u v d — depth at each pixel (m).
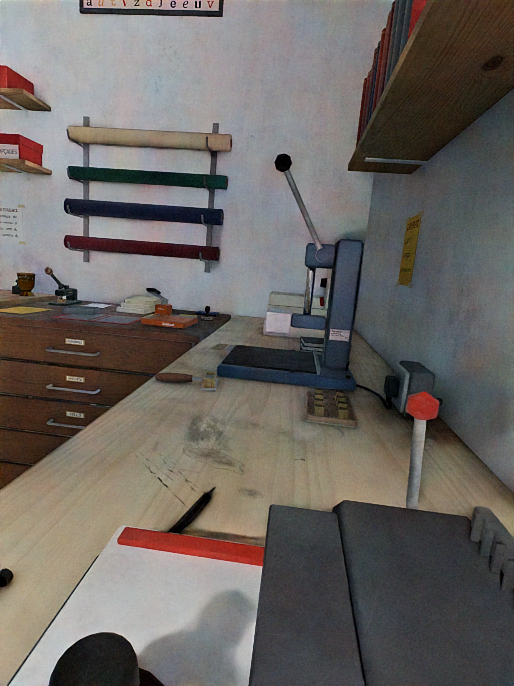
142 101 2.043
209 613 0.261
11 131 2.144
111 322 1.596
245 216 2.090
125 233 2.177
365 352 1.426
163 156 2.081
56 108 2.097
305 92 1.952
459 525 0.289
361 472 0.556
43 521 0.402
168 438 0.611
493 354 0.652
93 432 0.611
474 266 0.754
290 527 0.271
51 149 2.138
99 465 0.517
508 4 0.454
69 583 0.330
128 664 0.148
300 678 0.171
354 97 1.933
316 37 1.904
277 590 0.217
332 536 0.265
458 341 0.792
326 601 0.212
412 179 1.258
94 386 1.564
